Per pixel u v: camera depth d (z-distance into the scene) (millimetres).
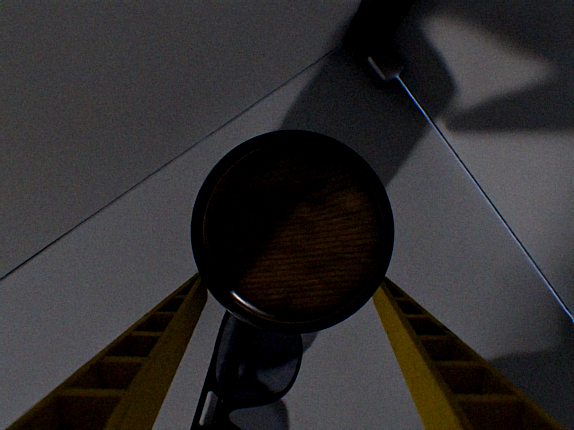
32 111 133
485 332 283
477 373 114
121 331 268
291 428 271
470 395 100
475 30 204
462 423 90
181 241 274
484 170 272
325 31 244
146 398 109
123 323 268
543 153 216
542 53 179
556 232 247
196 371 269
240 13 163
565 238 243
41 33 106
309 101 285
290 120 284
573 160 201
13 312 264
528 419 96
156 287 271
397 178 286
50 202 208
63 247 269
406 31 252
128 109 174
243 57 202
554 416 283
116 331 267
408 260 283
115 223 272
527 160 230
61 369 264
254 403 250
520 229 278
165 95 185
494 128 237
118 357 116
